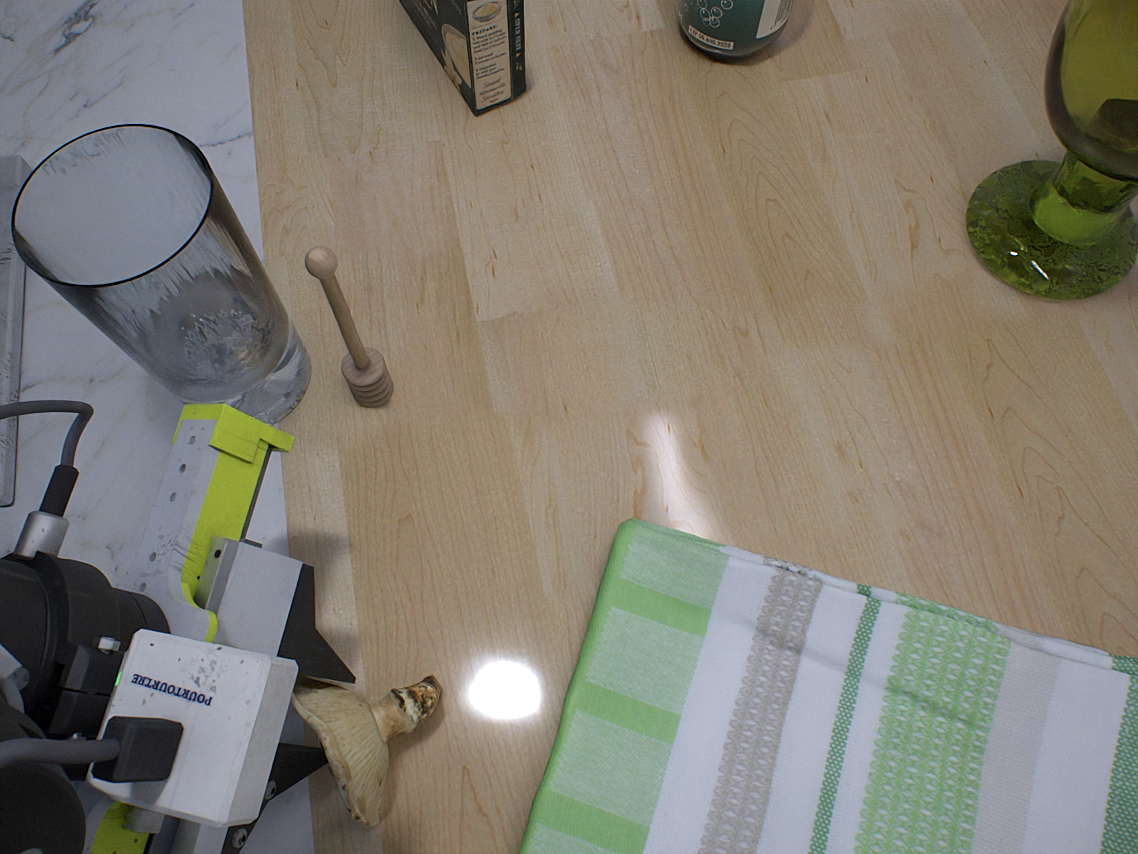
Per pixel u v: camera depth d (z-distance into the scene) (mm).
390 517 406
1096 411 425
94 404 432
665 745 351
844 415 425
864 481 411
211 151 498
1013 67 518
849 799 340
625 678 360
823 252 465
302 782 360
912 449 417
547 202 480
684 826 333
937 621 360
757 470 414
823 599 366
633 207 478
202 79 521
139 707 195
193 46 532
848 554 397
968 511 404
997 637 356
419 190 484
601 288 456
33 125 507
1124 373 433
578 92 512
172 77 522
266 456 314
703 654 364
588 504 407
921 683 355
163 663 197
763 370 436
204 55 529
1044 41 526
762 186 483
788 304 451
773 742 349
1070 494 407
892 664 359
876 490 409
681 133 499
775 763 345
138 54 530
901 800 339
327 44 530
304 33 534
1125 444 418
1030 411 425
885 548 398
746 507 406
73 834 175
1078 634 381
